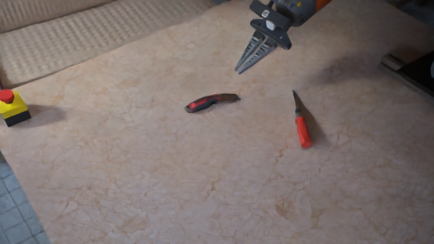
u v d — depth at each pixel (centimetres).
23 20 234.3
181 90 129.1
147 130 120.1
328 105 122.9
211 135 118.1
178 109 124.5
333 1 150.9
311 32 142.1
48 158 115.3
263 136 117.2
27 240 206.6
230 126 119.8
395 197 104.3
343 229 99.7
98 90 130.3
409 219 100.8
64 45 221.4
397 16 144.1
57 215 104.6
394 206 102.9
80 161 114.3
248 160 112.5
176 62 136.6
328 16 146.4
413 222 100.3
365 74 129.4
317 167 110.3
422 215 101.3
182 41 142.5
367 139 115.0
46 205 106.5
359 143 114.4
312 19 145.9
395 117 119.1
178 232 100.6
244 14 149.5
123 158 114.4
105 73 134.7
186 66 135.3
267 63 134.5
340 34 140.7
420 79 120.3
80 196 107.7
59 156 115.6
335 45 137.7
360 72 130.1
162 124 121.2
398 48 135.2
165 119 122.3
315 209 103.1
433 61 123.2
